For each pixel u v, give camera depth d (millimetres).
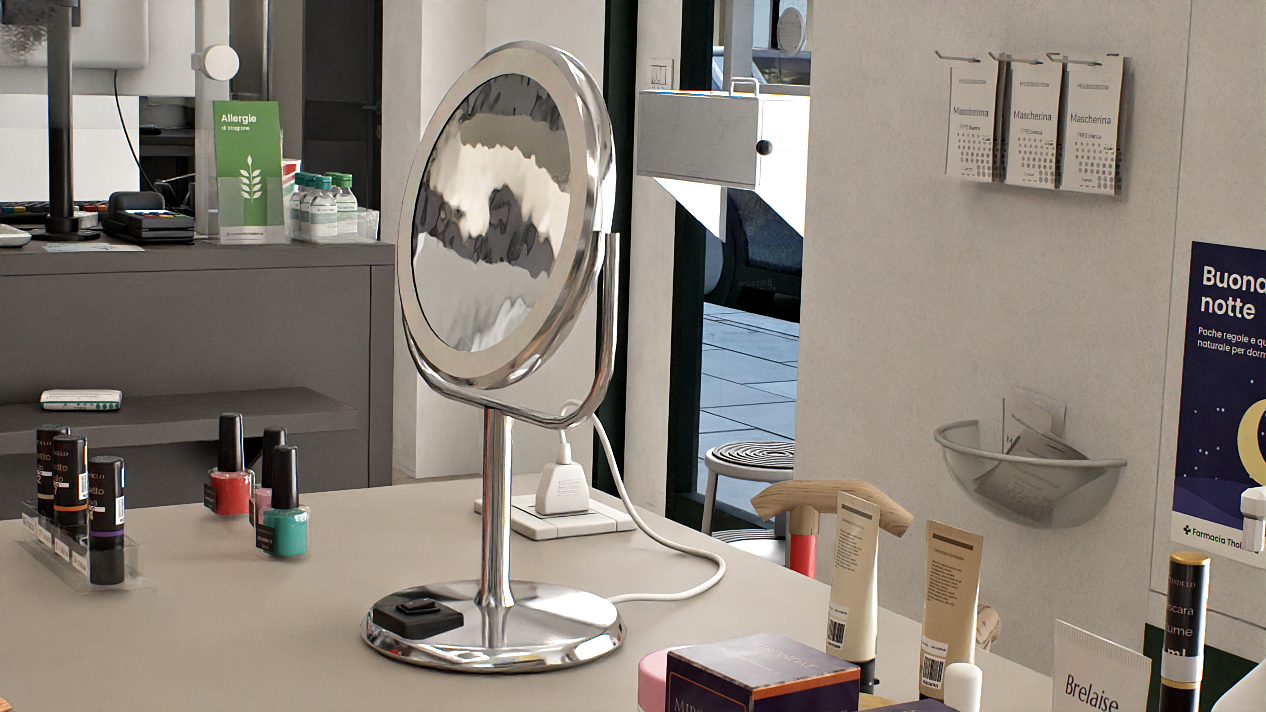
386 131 5759
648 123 4550
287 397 2858
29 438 2558
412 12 5559
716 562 1275
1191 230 2869
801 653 541
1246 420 2794
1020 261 3191
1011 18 3180
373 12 6916
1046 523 3164
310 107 6863
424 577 1221
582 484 1365
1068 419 3112
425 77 5536
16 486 2759
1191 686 823
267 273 2899
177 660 1042
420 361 1145
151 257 2808
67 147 2917
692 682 531
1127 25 2959
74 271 2755
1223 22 2797
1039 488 3107
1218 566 2856
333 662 1047
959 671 729
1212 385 2846
